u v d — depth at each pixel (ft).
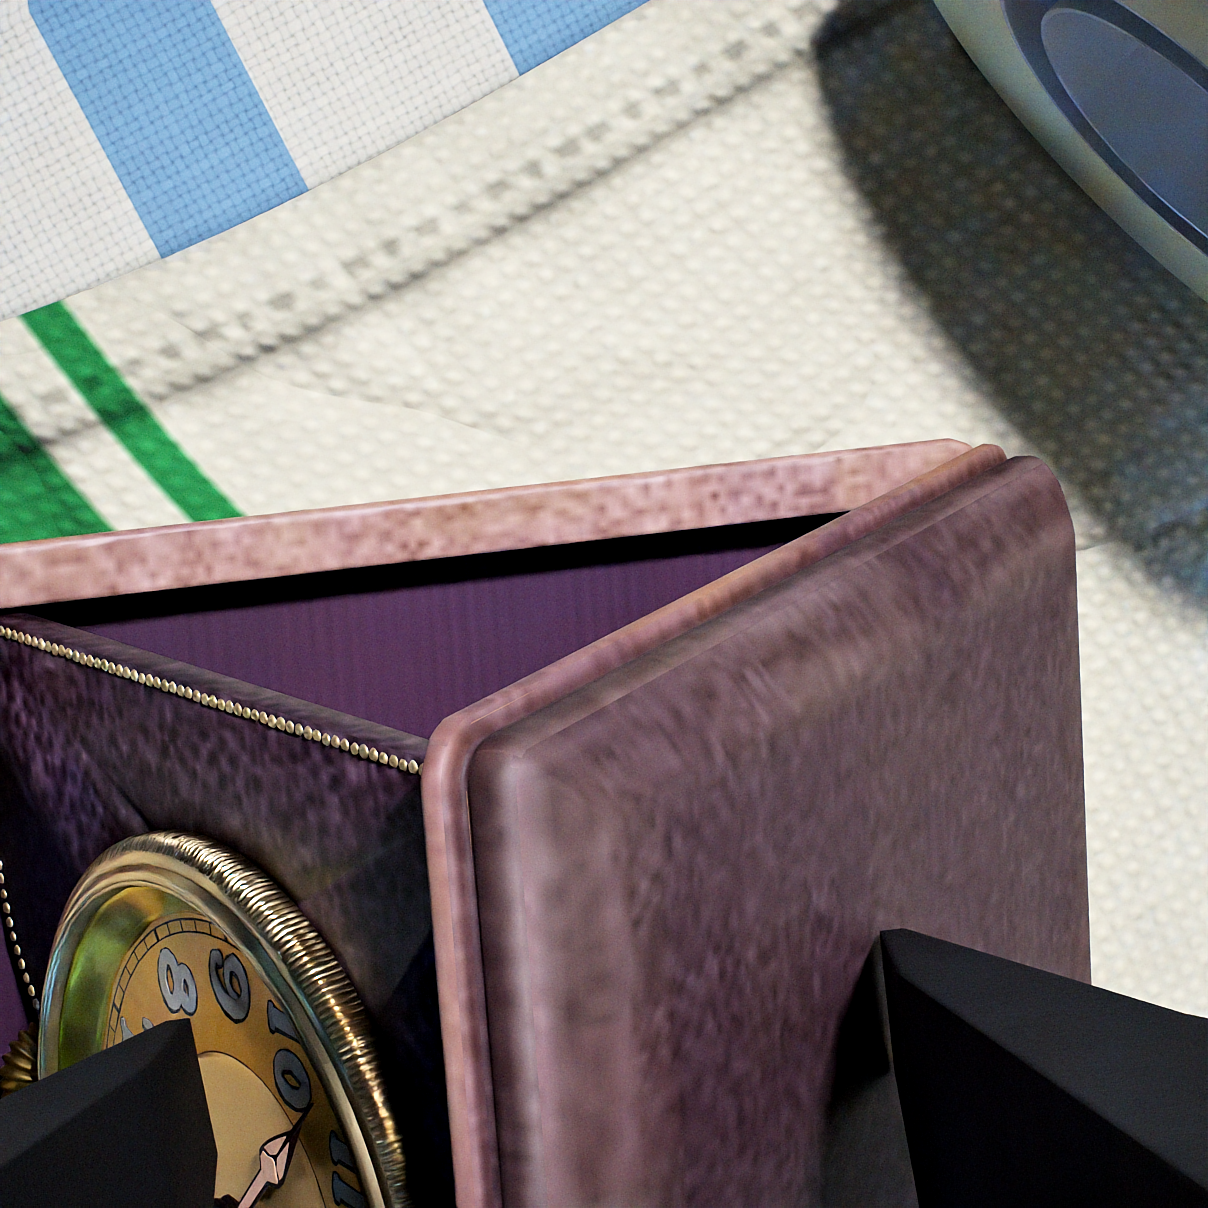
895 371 0.787
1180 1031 0.490
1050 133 0.768
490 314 0.761
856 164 0.775
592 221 0.762
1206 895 0.836
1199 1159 0.407
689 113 0.763
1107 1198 0.445
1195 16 0.622
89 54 0.730
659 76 0.759
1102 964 0.832
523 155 0.756
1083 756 0.821
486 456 0.765
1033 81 0.744
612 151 0.760
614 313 0.768
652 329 0.771
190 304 0.744
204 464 0.750
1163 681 0.821
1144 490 0.806
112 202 0.738
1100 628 0.813
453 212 0.754
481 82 0.753
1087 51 0.726
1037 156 0.786
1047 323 0.793
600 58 0.755
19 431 0.740
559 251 0.762
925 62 0.774
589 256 0.764
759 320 0.777
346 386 0.755
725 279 0.773
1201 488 0.809
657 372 0.773
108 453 0.745
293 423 0.754
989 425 0.794
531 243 0.760
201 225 0.744
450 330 0.759
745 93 0.765
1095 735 0.820
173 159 0.739
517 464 0.767
